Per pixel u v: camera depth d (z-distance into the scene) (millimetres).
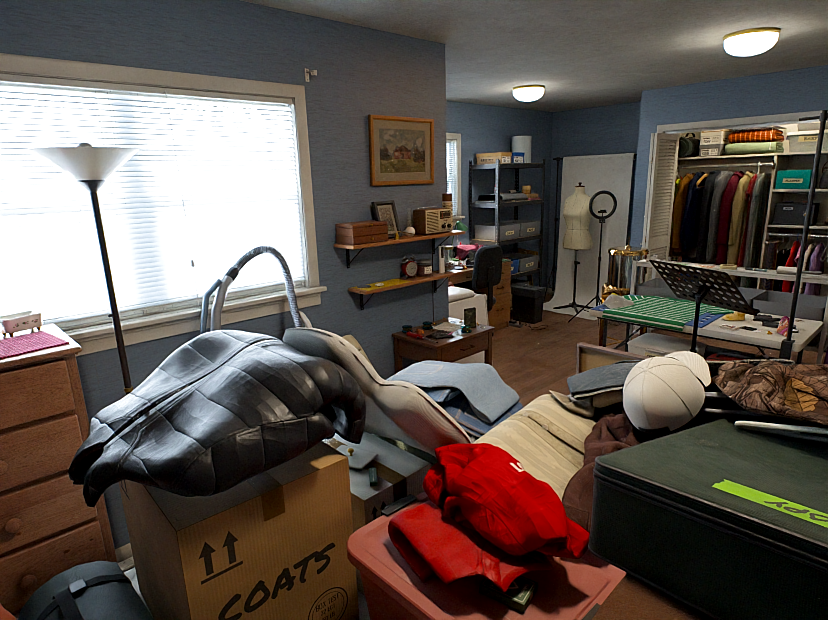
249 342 1299
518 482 1054
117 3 2030
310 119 2677
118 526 2356
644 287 3989
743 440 1024
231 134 2427
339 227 2844
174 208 2311
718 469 859
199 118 2318
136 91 2124
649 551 811
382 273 3177
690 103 5033
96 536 1853
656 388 1192
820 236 4874
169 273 2340
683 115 5097
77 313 2119
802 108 4430
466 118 5841
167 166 2270
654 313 3444
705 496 752
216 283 2386
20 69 1857
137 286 2262
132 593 1205
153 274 2298
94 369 2185
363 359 1296
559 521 981
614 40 3262
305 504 1146
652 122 5314
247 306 2583
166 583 1125
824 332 3226
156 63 2156
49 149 1652
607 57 3739
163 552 1084
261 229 2610
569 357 4896
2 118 1867
